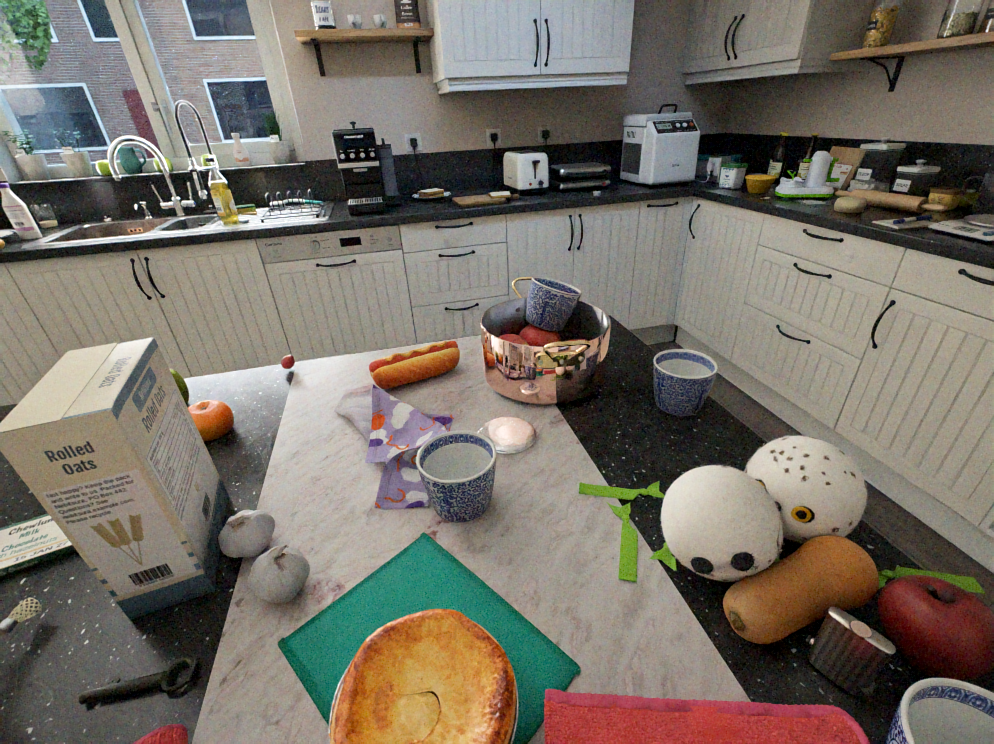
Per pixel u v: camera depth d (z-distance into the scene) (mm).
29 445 319
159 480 377
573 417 653
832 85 2165
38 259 1777
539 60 2082
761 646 370
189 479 438
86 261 1819
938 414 1415
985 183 1668
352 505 520
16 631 408
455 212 2071
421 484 535
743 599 359
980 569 1416
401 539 475
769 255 1943
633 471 552
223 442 637
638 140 2397
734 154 2800
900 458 1550
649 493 517
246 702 348
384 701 309
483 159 2555
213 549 457
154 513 375
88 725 341
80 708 351
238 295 2023
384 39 2126
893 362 1523
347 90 2259
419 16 2116
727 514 373
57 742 333
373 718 299
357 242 2043
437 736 290
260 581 399
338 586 431
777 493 412
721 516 373
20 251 1734
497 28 1986
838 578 365
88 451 335
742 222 2059
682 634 378
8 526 503
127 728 338
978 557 1436
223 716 340
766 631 349
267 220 2060
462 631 340
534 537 470
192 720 341
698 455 571
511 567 441
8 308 1828
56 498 341
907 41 1843
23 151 2070
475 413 668
